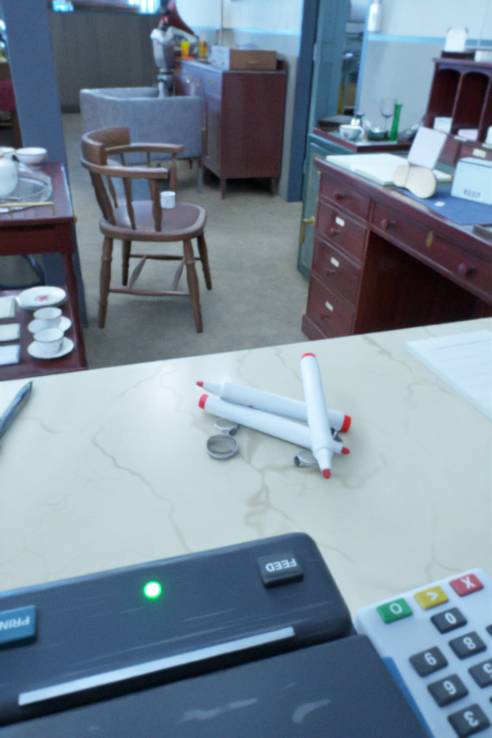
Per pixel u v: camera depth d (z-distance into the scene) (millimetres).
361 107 3219
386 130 2567
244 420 447
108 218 2414
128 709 166
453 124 2071
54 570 332
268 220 4006
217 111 4182
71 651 182
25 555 340
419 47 2661
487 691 240
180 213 2452
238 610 197
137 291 2425
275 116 4216
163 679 180
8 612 189
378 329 2130
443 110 2202
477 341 585
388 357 565
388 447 442
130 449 429
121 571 210
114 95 4379
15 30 1875
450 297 2160
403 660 250
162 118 4087
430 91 2150
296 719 162
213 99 4222
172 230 2304
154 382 510
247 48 4109
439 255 1556
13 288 2634
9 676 175
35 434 440
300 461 414
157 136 4123
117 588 203
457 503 392
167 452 427
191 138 4308
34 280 2657
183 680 176
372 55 3042
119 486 394
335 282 2186
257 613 197
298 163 4295
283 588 206
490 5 2217
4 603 197
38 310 1913
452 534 367
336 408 485
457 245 1479
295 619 195
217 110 4185
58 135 2077
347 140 2515
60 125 2062
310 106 4113
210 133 4442
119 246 3430
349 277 2071
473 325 634
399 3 2761
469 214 1536
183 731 160
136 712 165
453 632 263
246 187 4810
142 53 8139
